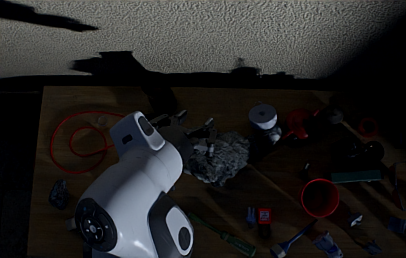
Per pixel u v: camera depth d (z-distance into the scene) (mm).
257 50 885
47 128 1088
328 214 910
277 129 1009
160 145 505
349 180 961
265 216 992
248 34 797
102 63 1013
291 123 1004
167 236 439
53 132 1085
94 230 406
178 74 1091
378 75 1018
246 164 981
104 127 1079
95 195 404
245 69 1025
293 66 984
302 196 1007
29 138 1867
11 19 746
